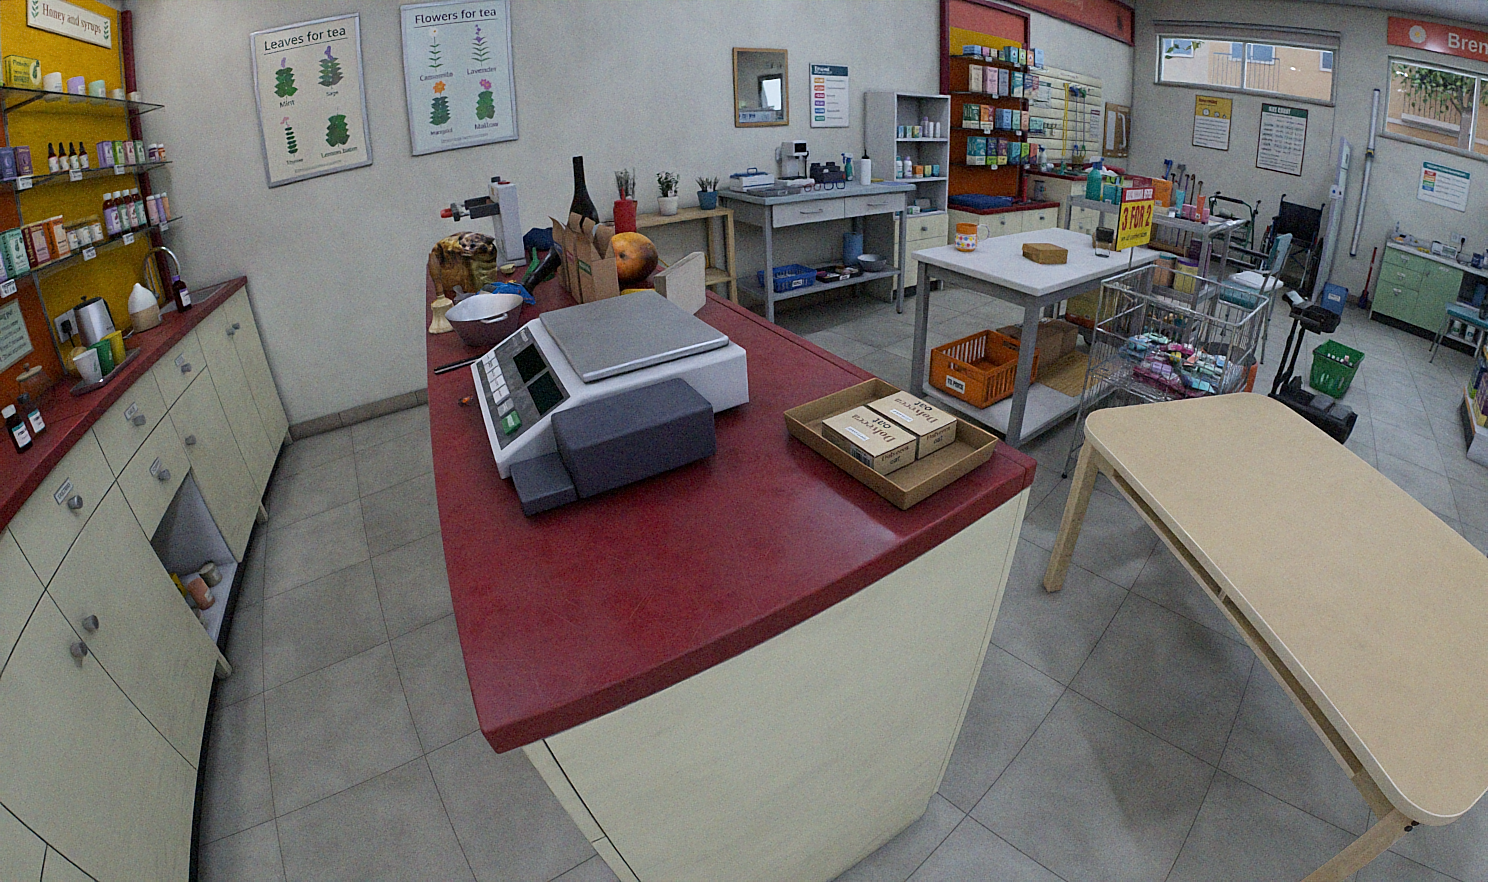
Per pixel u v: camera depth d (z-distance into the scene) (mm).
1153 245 5881
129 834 403
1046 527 1826
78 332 949
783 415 731
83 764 385
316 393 2364
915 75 3890
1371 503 903
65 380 903
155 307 1334
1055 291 1898
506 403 653
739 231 3529
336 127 2057
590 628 413
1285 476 1047
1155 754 1007
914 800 881
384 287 2446
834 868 819
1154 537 1712
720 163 3302
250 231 1954
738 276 3632
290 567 1540
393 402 2623
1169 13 5018
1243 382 1709
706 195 3109
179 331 1280
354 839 784
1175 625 1355
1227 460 1134
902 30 3693
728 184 3379
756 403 762
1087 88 5149
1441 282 3067
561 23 2512
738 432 694
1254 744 951
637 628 416
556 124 2695
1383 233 3771
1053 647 1361
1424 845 525
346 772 931
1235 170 4997
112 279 1278
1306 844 677
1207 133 5136
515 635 399
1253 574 803
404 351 2599
